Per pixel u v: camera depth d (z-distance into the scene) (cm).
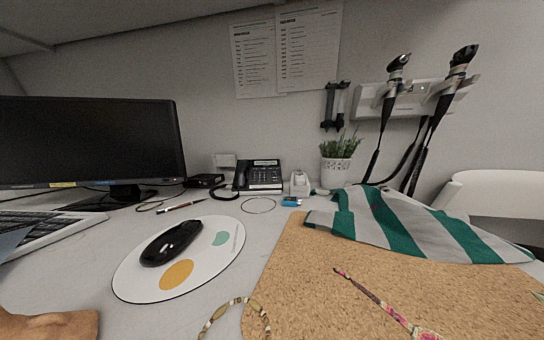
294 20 41.9
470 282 16.7
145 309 14.7
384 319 13.3
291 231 26.8
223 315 14.1
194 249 22.6
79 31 49.6
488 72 39.8
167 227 29.2
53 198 46.5
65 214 31.2
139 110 37.4
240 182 46.8
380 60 42.6
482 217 56.2
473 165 49.5
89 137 36.8
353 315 13.7
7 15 43.2
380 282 16.8
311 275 17.9
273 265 19.4
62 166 36.9
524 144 44.8
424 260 19.9
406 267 18.8
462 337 12.0
